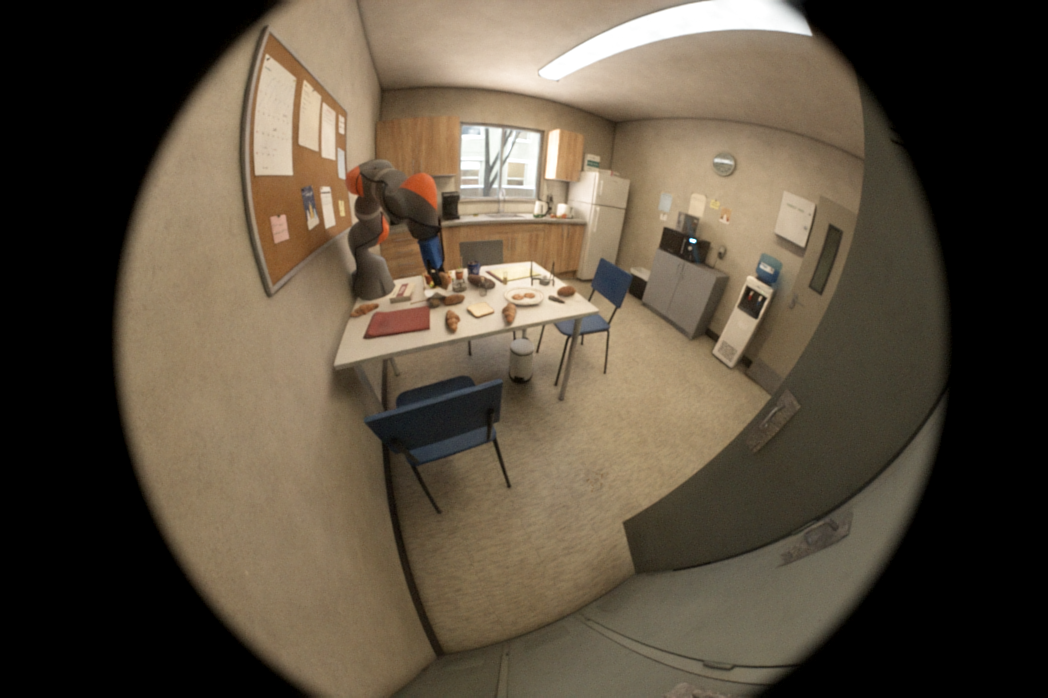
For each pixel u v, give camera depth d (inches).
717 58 19.46
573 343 52.50
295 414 16.49
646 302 114.03
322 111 16.81
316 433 19.68
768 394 66.36
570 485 44.46
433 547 30.74
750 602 3.93
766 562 6.22
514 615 21.85
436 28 23.31
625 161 114.50
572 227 118.12
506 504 40.26
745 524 11.15
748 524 10.84
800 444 8.62
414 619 15.68
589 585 26.78
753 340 76.58
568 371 57.50
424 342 34.36
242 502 5.02
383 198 20.84
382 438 20.86
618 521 37.39
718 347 83.08
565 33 29.59
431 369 69.82
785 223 47.94
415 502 37.55
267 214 12.20
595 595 24.98
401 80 49.92
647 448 51.93
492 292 49.82
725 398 65.65
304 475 14.27
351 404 33.49
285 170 13.33
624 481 44.97
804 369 9.35
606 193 108.29
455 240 96.68
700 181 79.35
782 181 44.36
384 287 45.60
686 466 46.75
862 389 4.30
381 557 20.31
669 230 90.07
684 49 22.51
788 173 40.28
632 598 16.57
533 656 10.00
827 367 7.36
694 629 5.09
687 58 25.98
